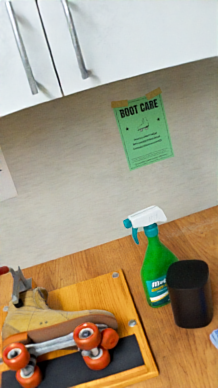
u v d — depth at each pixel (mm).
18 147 979
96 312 745
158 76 979
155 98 1002
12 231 1085
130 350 739
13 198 1040
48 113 958
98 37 610
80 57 579
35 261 1148
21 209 1060
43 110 952
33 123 961
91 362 697
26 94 627
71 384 689
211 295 771
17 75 608
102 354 711
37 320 763
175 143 1078
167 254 814
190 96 1024
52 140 993
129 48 631
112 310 867
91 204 1104
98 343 678
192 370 677
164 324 809
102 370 707
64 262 1127
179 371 683
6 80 607
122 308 865
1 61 591
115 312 858
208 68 998
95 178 1070
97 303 901
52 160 1018
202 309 736
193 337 753
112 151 1046
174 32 634
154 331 797
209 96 1036
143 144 1054
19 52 556
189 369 681
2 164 986
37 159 1007
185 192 1159
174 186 1140
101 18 597
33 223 1089
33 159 1004
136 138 1041
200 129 1076
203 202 1191
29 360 693
